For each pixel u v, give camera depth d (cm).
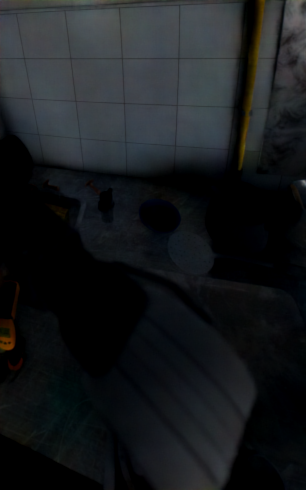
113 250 73.3
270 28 66.3
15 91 97.7
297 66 66.9
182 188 88.2
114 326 15.4
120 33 78.8
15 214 23.8
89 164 99.7
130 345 14.6
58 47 86.4
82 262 19.0
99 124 92.0
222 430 11.8
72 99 91.7
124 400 12.7
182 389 12.5
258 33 64.9
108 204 78.2
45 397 48.8
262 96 72.7
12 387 50.6
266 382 46.0
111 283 17.1
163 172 91.3
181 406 12.2
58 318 16.6
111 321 15.6
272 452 38.7
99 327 15.5
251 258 63.7
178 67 77.1
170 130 84.9
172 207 78.2
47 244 20.2
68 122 95.6
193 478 10.8
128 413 12.2
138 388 12.9
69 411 46.7
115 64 82.6
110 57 82.3
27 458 61.1
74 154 100.1
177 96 80.3
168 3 71.6
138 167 93.7
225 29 69.7
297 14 63.0
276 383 45.7
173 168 89.6
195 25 71.7
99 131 93.1
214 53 72.7
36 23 85.7
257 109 74.4
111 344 14.8
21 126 102.8
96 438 43.3
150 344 14.2
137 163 93.2
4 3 87.2
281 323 53.2
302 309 54.8
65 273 18.5
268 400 44.0
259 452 38.6
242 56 70.7
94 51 83.2
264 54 68.9
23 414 47.0
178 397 12.3
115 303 16.3
